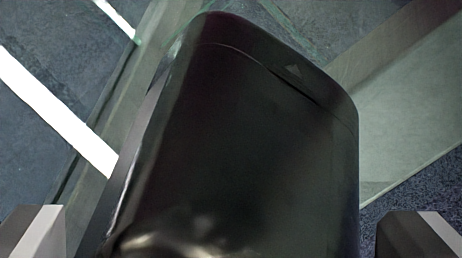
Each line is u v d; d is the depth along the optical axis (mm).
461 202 1338
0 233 129
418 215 140
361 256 1417
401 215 140
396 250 129
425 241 126
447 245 124
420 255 121
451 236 129
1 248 122
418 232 131
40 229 132
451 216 1352
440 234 130
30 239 127
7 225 134
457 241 126
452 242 126
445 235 129
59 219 142
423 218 138
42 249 127
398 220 137
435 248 123
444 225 134
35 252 121
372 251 1409
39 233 130
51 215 139
